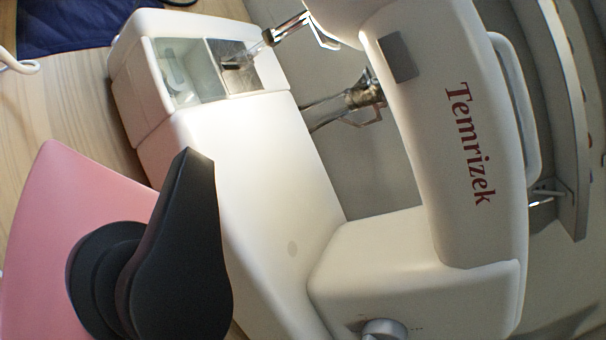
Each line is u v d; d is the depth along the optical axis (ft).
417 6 0.344
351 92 1.012
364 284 0.597
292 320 0.608
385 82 0.444
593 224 0.835
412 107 0.420
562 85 0.643
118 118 0.621
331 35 0.451
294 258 0.697
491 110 0.350
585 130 0.603
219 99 0.678
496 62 0.332
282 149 0.808
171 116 0.508
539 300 1.157
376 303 0.580
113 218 0.220
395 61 0.376
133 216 0.244
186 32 0.581
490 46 0.328
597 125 0.709
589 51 0.607
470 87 0.354
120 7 0.656
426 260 0.542
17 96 0.341
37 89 0.397
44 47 0.408
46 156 0.175
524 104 0.437
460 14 0.319
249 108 0.724
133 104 0.552
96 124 0.555
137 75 0.510
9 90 0.317
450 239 0.465
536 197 1.047
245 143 0.668
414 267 0.547
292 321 0.607
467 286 0.455
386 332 0.540
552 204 0.997
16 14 0.295
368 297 0.587
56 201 0.172
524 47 0.846
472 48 0.331
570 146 0.711
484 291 0.437
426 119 0.411
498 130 0.355
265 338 0.672
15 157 0.331
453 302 0.482
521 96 0.435
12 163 0.322
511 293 0.412
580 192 0.681
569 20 0.621
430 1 0.330
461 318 0.485
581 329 0.927
